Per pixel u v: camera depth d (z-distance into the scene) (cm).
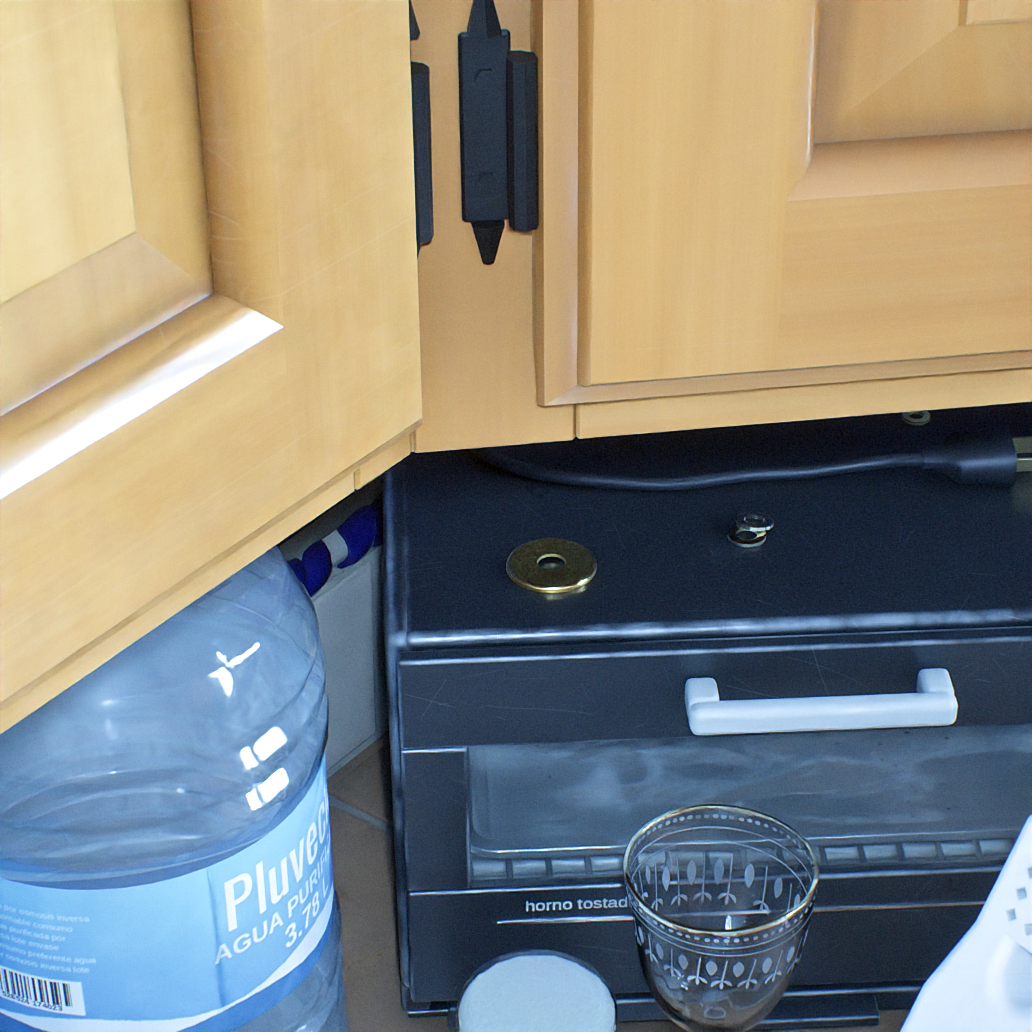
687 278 61.6
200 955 91.0
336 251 56.8
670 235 60.9
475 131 60.9
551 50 58.8
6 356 50.8
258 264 55.1
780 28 58.4
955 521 105.0
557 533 104.6
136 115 51.1
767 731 98.0
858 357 63.4
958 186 61.3
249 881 90.7
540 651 98.7
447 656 98.5
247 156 53.7
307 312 56.7
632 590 101.3
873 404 66.8
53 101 48.4
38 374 52.1
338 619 120.8
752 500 106.4
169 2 51.5
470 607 100.5
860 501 106.3
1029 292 63.1
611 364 62.6
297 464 58.2
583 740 100.8
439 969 106.9
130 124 50.9
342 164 55.9
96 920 88.9
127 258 52.3
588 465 108.7
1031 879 81.2
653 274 61.4
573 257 61.5
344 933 116.1
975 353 63.8
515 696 99.4
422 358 64.2
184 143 53.3
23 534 51.6
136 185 51.6
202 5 52.0
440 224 62.3
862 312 62.8
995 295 63.0
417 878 104.2
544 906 105.3
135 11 50.2
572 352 62.9
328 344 57.7
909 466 107.2
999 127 61.8
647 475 108.0
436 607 100.5
